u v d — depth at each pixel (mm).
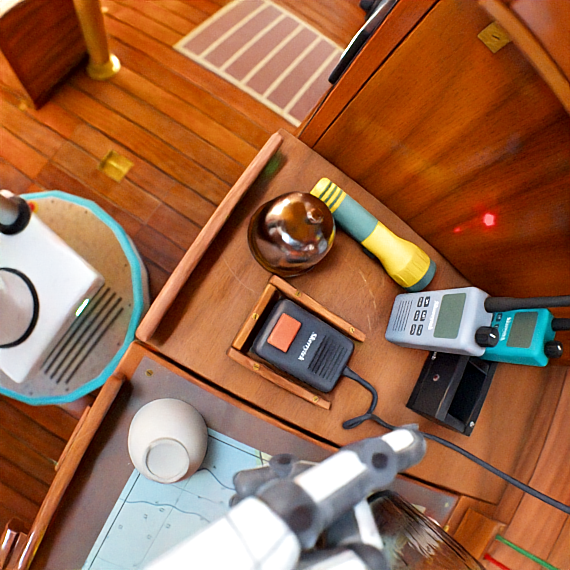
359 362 335
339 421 321
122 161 1107
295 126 1316
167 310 258
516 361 285
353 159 326
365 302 344
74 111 1026
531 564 286
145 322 247
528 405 431
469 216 300
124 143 1083
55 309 537
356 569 85
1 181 919
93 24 805
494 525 319
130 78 1107
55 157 995
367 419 332
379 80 220
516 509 369
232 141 1218
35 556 205
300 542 95
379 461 128
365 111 258
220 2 1271
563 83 83
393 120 250
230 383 291
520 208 247
